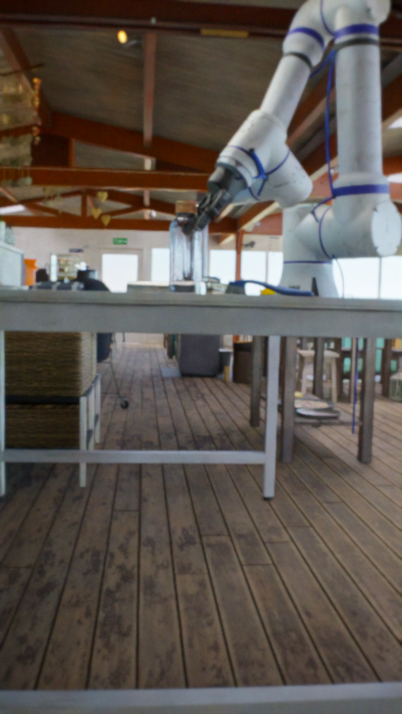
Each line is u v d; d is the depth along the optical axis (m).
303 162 6.413
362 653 1.659
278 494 3.054
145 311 1.007
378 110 1.719
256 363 4.695
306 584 2.065
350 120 1.712
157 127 6.547
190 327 1.015
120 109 6.227
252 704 1.077
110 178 6.771
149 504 2.855
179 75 4.981
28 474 3.292
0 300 0.979
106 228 10.840
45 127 6.668
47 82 5.884
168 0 2.723
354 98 1.697
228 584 2.052
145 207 10.870
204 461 2.907
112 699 1.076
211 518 2.691
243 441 4.225
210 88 5.132
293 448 4.050
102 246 13.451
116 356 10.506
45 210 10.763
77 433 3.107
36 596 1.931
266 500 2.947
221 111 5.578
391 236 1.757
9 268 3.703
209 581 2.071
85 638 1.694
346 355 6.692
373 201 1.714
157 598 1.941
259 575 2.127
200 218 1.423
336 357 6.461
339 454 3.910
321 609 1.893
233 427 4.697
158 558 2.250
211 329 1.017
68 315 0.999
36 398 3.026
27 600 1.902
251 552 2.326
